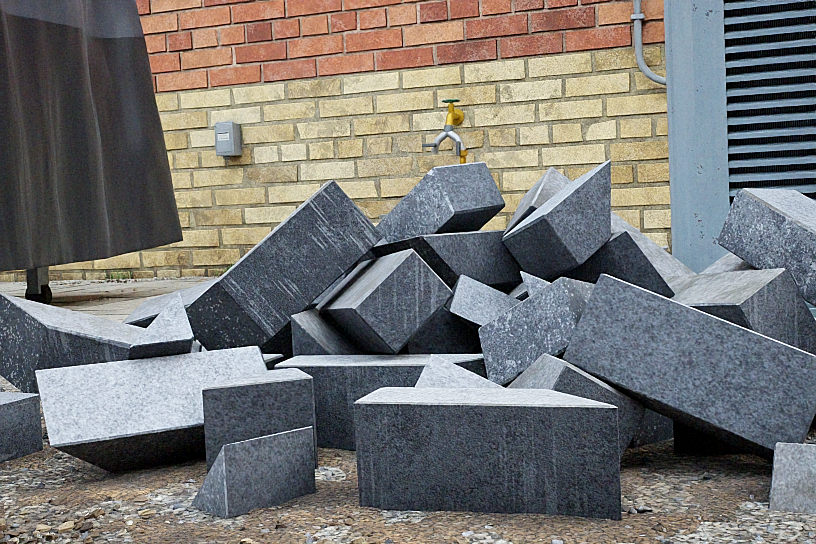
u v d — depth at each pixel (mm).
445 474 722
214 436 837
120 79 2912
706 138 1283
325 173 3709
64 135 2611
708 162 1285
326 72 3678
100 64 2832
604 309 820
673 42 1297
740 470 797
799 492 694
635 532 658
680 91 1294
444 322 1015
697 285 985
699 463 822
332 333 1045
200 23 3832
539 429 698
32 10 2494
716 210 1286
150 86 2986
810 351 889
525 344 870
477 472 714
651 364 797
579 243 972
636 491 752
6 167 2358
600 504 688
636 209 3352
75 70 2640
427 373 828
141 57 2972
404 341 933
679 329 800
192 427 883
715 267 1045
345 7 3634
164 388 900
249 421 846
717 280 964
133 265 4010
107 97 2854
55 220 2544
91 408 863
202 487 762
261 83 3774
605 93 3355
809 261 904
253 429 848
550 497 699
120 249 2832
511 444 705
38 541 701
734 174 1283
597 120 3373
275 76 3745
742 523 669
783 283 884
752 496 722
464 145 3525
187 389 906
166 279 3807
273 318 1028
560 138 3414
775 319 881
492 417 708
